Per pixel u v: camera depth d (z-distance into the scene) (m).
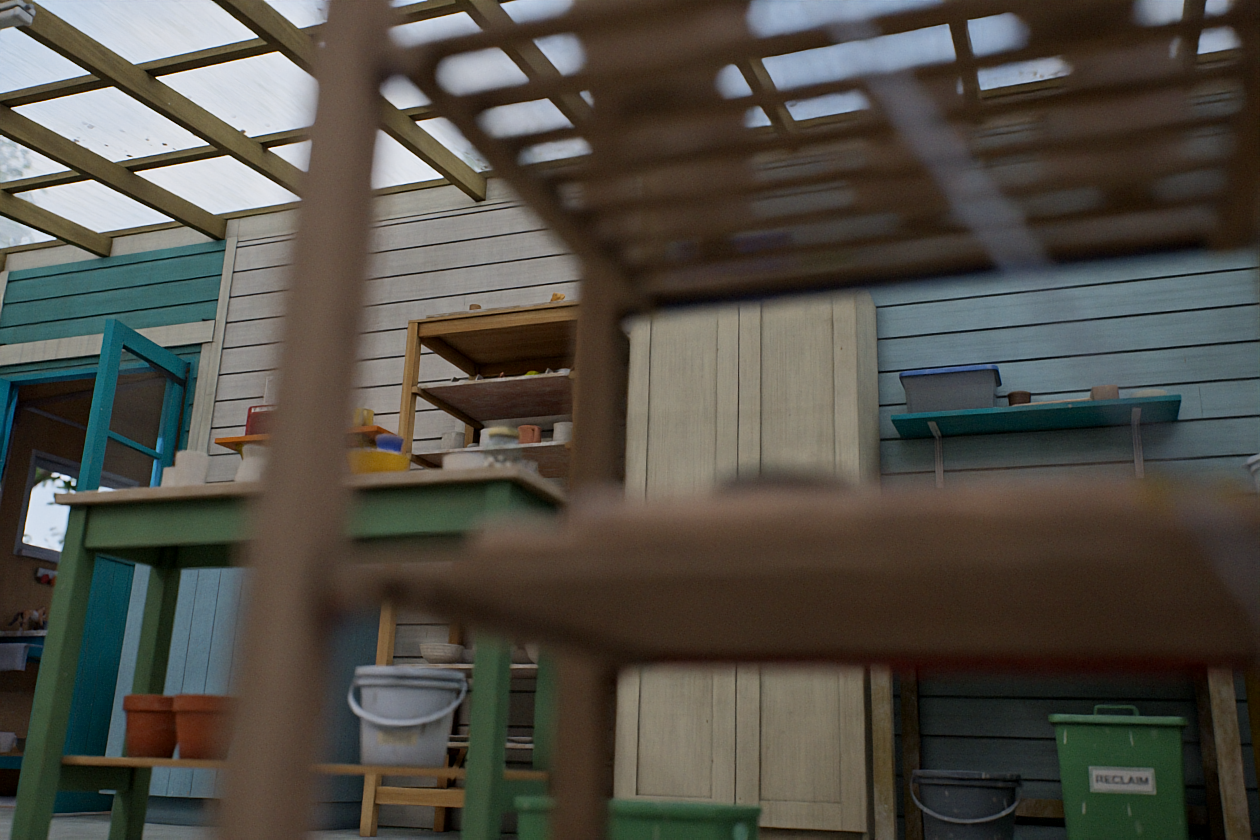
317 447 0.640
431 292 4.851
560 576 0.605
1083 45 0.693
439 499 2.441
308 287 0.672
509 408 4.353
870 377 3.911
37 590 6.454
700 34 0.709
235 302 5.217
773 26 0.692
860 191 0.928
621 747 3.606
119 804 2.842
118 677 4.246
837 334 3.732
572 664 0.991
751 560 0.547
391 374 4.807
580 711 0.976
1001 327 3.965
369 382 4.835
